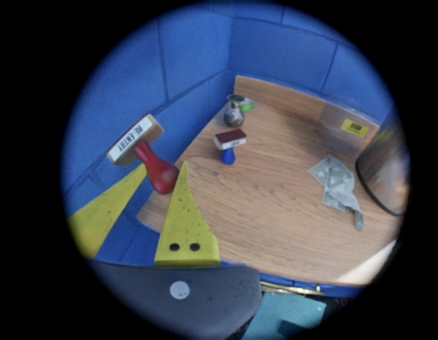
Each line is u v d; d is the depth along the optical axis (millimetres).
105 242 209
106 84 143
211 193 287
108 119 169
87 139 145
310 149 416
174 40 221
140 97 213
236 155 362
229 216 261
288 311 755
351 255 222
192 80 344
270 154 379
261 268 209
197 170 320
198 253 55
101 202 75
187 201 88
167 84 265
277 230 251
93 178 170
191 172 315
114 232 231
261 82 519
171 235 62
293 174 343
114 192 87
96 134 157
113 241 230
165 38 199
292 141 429
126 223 264
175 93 302
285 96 529
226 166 336
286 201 293
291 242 238
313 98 496
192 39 266
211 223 249
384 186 276
